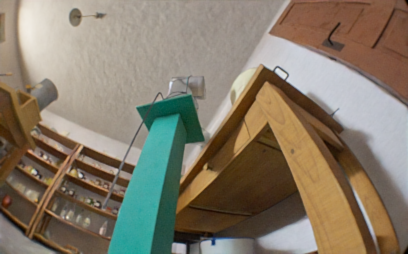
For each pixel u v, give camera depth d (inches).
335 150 19.48
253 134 16.97
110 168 97.14
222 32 66.03
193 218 35.50
